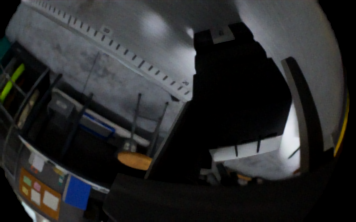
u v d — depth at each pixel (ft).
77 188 3.541
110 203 0.178
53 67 4.455
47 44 3.684
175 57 0.482
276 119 0.187
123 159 3.904
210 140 0.245
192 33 0.413
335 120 0.536
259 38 0.378
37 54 3.999
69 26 0.413
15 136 3.595
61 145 5.274
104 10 0.376
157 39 0.442
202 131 0.228
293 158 0.972
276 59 0.412
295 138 0.734
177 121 0.307
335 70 0.313
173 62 0.497
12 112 3.839
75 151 5.611
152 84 4.561
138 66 0.524
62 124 5.258
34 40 3.499
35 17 2.770
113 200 0.179
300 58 0.374
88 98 5.021
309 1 0.189
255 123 0.200
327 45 0.267
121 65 4.173
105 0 0.350
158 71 0.530
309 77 0.413
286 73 0.166
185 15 0.375
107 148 6.727
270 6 0.290
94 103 5.643
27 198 2.485
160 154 0.255
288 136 0.722
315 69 0.376
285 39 0.349
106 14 0.386
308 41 0.313
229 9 0.337
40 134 4.553
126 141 5.837
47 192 3.629
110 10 0.376
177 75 0.534
